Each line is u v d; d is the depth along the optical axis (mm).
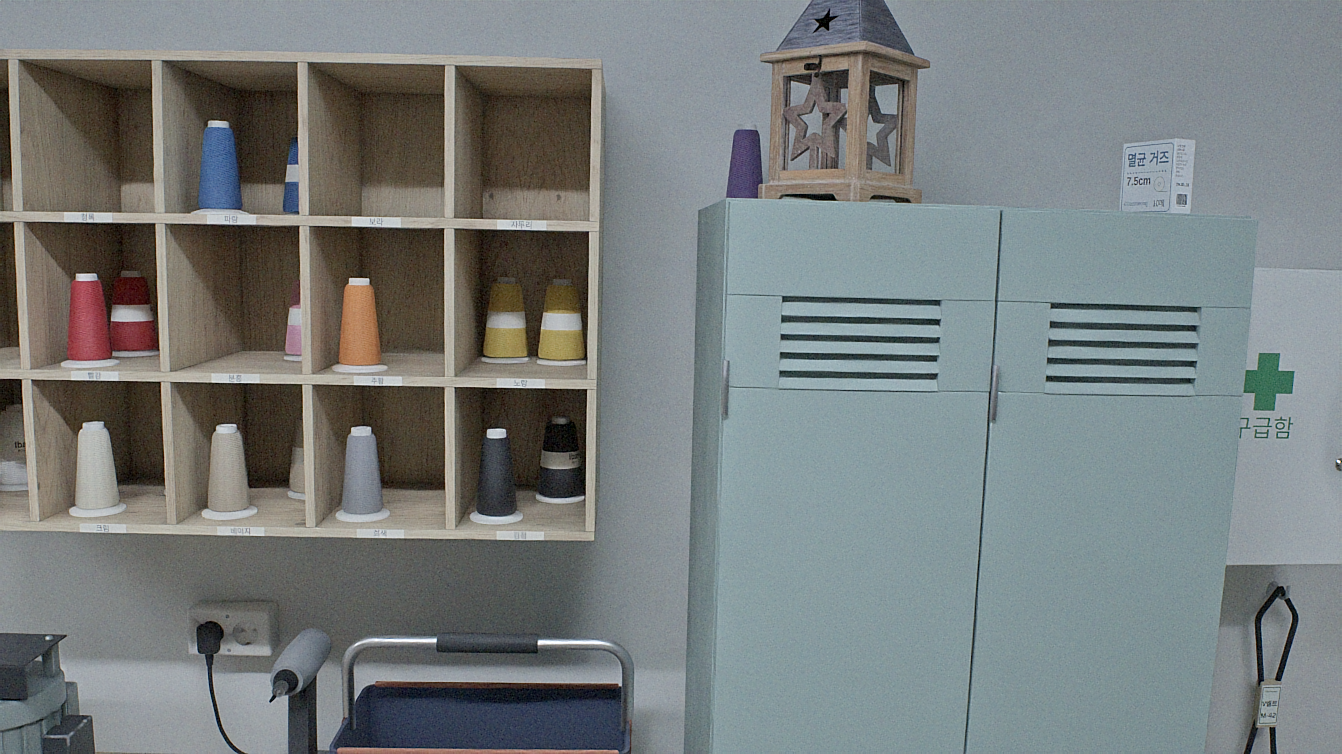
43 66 1284
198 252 1367
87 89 1398
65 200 1351
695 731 1427
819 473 1158
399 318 1552
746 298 1128
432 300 1551
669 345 1587
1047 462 1169
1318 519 1514
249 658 1619
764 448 1151
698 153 1551
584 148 1532
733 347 1134
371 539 1604
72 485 1384
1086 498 1177
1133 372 1162
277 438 1566
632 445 1604
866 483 1162
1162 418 1169
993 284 1139
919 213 1125
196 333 1367
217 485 1348
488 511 1368
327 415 1370
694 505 1526
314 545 1601
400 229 1535
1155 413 1168
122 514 1352
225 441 1347
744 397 1142
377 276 1542
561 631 1638
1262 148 1592
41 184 1292
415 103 1512
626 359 1587
